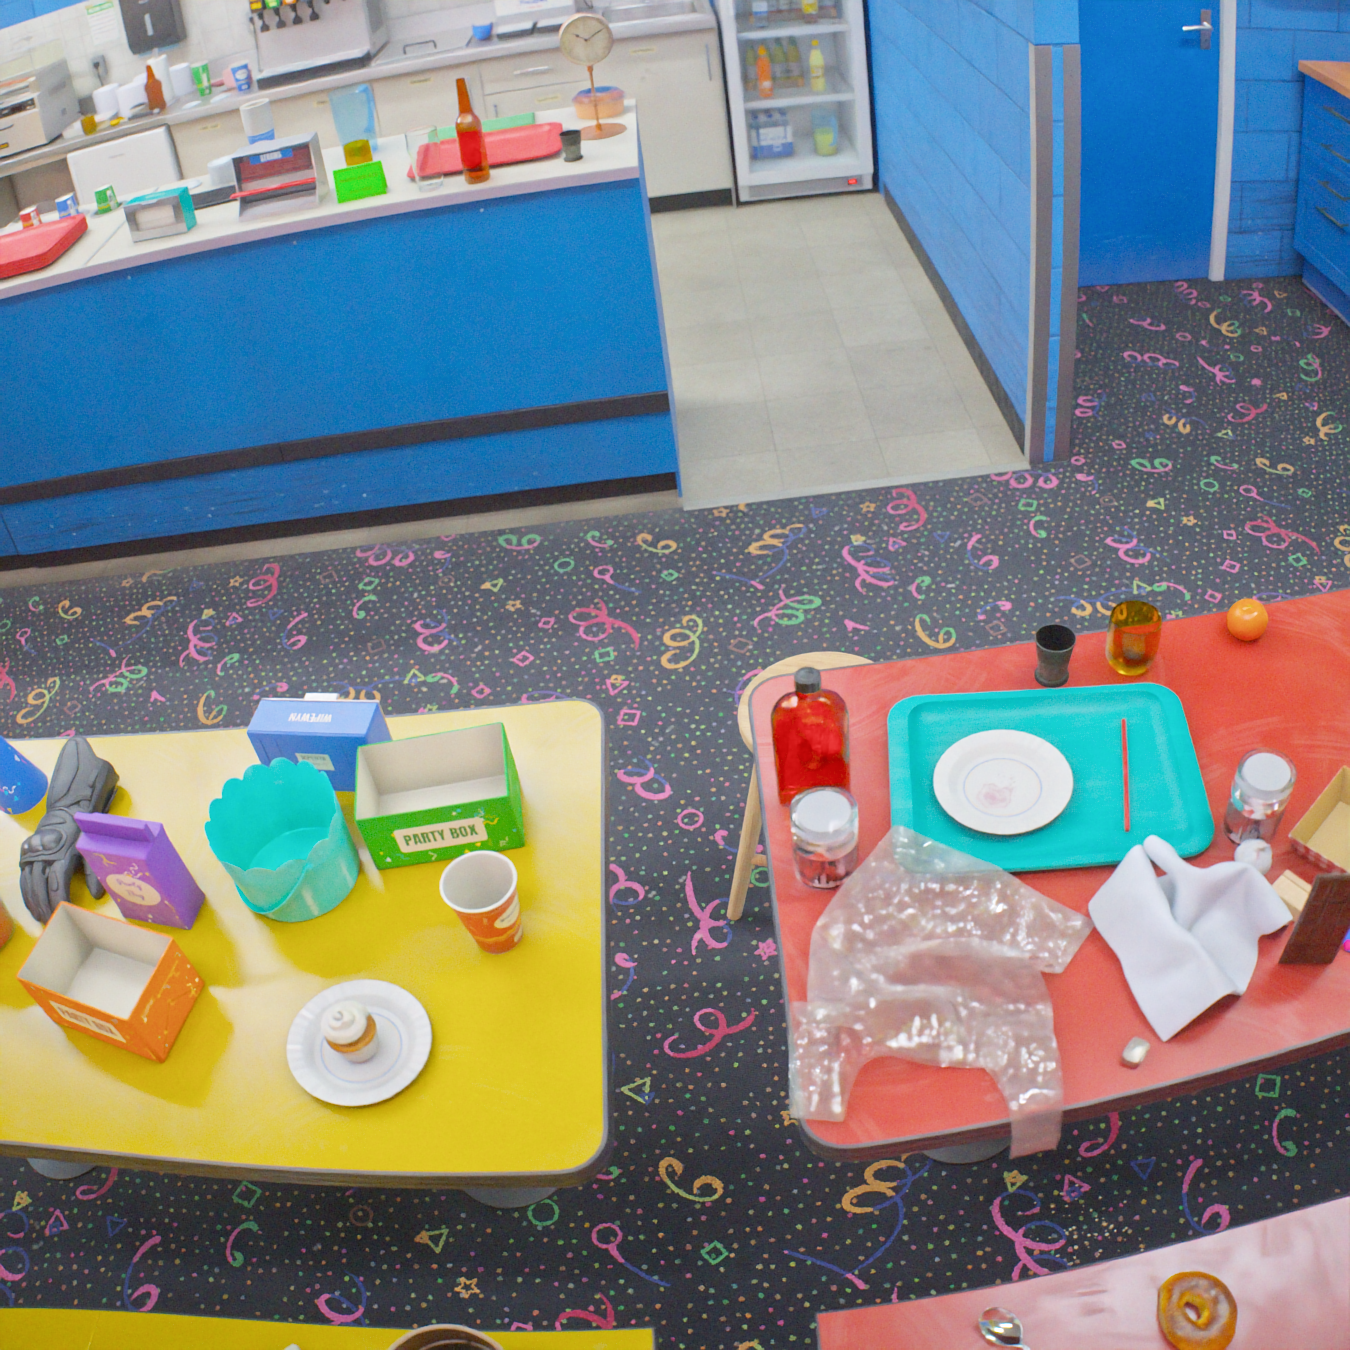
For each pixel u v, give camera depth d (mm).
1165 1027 1130
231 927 1401
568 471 3354
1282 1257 1109
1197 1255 1137
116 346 3040
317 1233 1691
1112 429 3494
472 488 3368
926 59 3902
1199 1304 1074
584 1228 1699
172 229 2925
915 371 3902
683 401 3898
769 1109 1869
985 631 2829
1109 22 3722
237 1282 1601
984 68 3191
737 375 4003
